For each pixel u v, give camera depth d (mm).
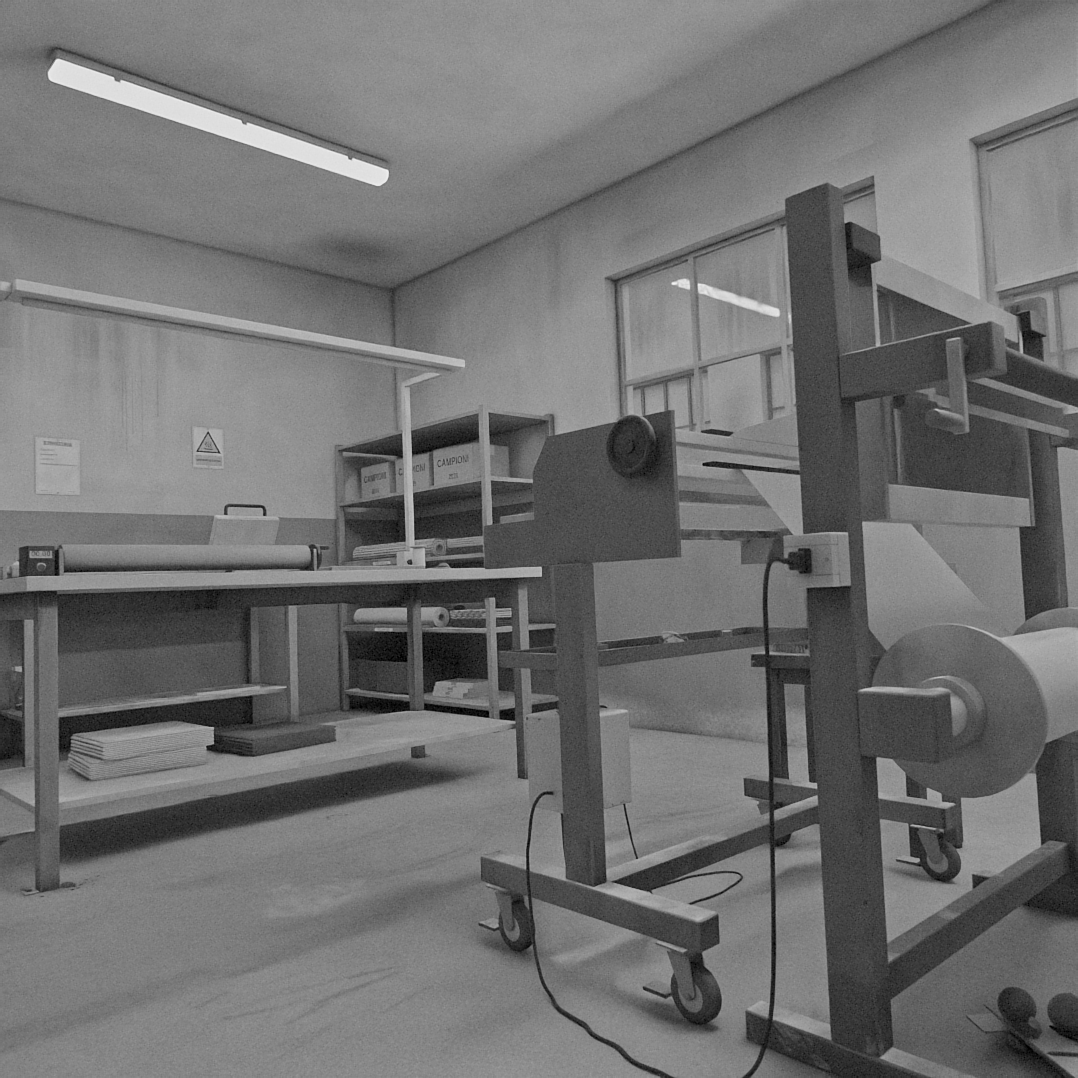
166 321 3189
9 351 4886
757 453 1901
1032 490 1982
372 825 3031
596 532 1779
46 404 4993
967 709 1413
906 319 1623
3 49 3599
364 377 6411
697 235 4596
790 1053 1461
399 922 2128
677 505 1641
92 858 2768
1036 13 3433
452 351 6091
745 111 4300
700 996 1569
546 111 4229
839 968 1400
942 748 1299
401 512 6440
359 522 6303
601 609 5060
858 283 1548
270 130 4213
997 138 3615
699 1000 1570
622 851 2624
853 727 1387
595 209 5125
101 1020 1687
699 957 1610
